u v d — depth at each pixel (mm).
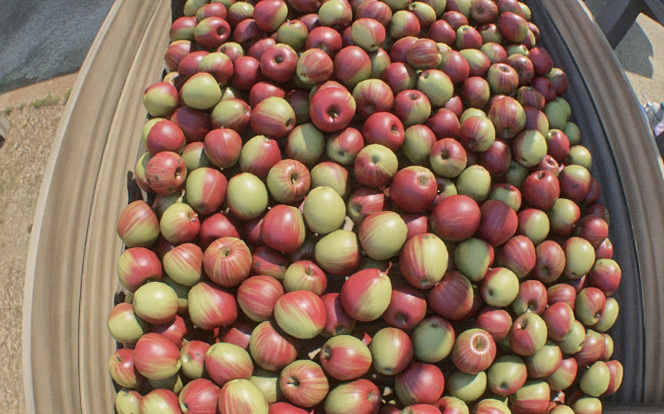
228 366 410
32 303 329
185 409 387
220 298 459
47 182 386
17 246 1086
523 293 474
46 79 1393
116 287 573
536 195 523
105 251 543
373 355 443
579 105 681
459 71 590
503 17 640
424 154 563
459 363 433
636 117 490
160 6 698
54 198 398
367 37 584
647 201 476
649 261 463
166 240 519
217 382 414
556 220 527
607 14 732
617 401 471
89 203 495
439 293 460
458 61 587
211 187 505
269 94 583
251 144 539
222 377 409
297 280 469
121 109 591
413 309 457
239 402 371
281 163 522
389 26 654
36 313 334
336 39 611
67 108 430
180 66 598
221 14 658
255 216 521
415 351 456
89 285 481
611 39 777
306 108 619
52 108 1329
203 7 644
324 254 487
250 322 495
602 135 609
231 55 620
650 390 383
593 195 550
